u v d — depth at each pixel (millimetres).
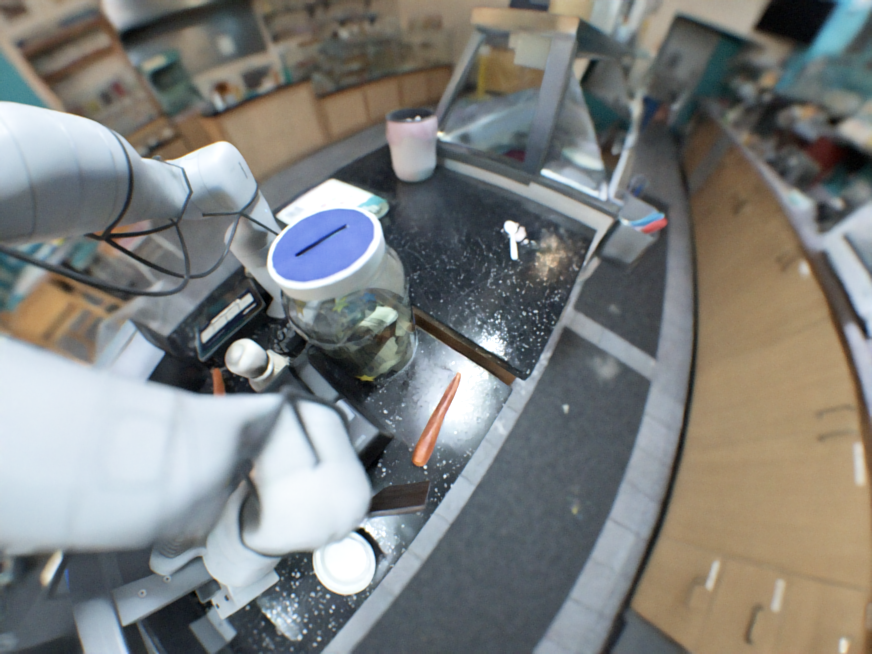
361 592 270
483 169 659
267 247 347
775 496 408
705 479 700
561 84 377
